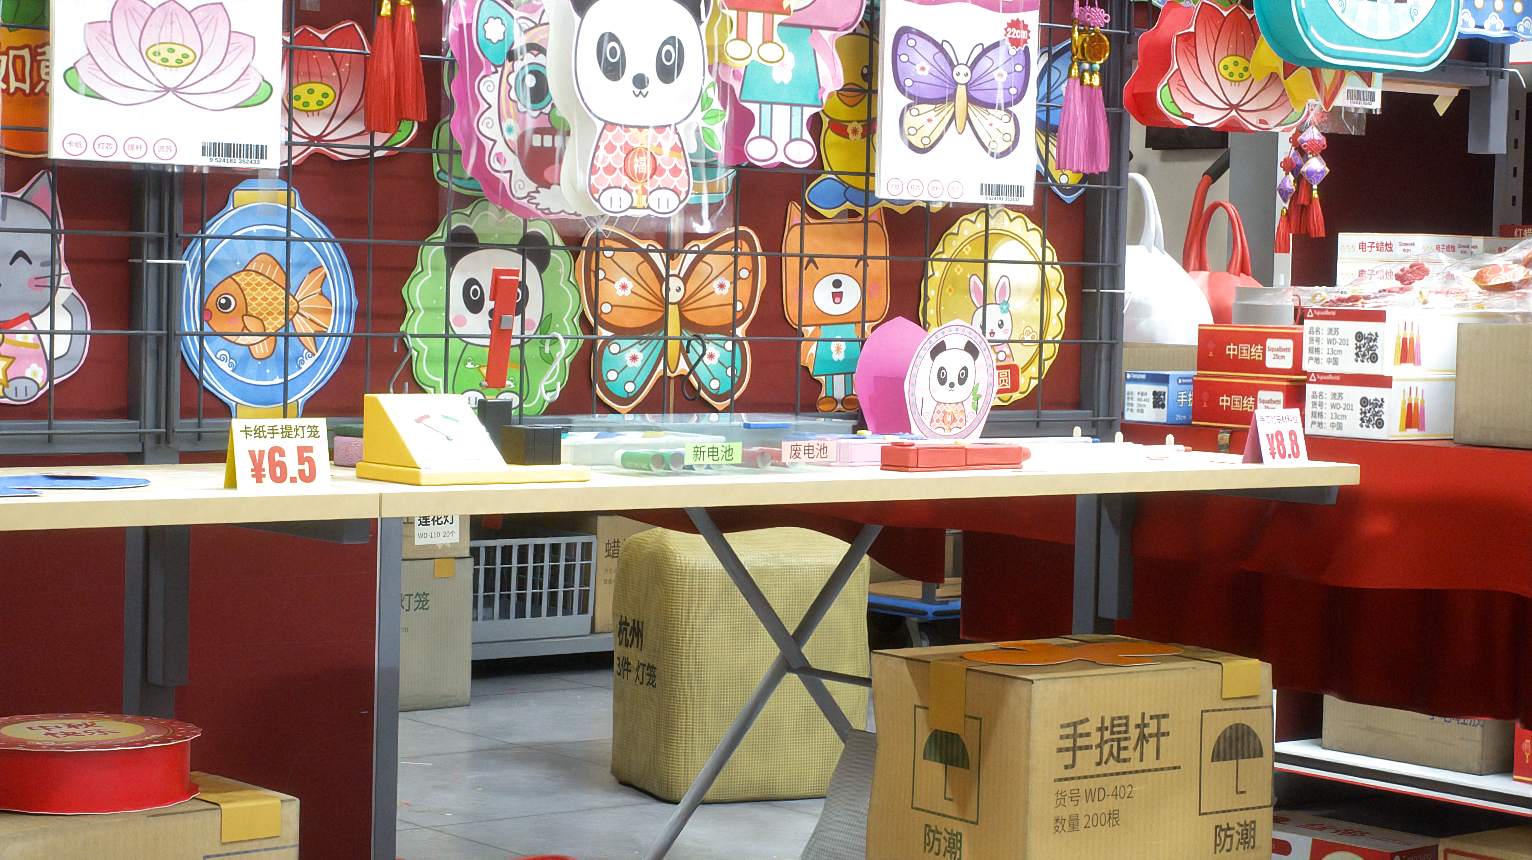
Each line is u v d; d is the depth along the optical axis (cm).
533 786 524.9
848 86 283.2
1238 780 278.6
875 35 285.6
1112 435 303.7
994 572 428.4
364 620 408.0
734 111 266.3
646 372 270.5
